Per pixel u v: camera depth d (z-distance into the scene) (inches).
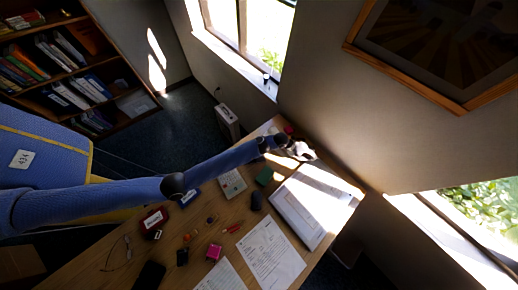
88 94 56.87
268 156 35.46
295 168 34.40
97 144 71.48
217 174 24.27
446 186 20.78
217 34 53.86
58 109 58.83
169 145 73.57
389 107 20.87
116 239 25.80
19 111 20.96
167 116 82.05
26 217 14.78
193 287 23.45
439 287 33.06
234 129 62.73
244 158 24.56
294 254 26.40
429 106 17.44
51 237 52.63
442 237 26.70
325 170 33.70
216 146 74.88
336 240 57.67
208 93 89.95
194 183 23.40
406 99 18.82
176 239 26.42
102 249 24.98
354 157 31.24
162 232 26.79
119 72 67.07
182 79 91.35
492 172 16.21
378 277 53.06
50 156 21.49
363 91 22.36
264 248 26.56
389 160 25.48
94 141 70.06
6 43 42.30
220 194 30.62
